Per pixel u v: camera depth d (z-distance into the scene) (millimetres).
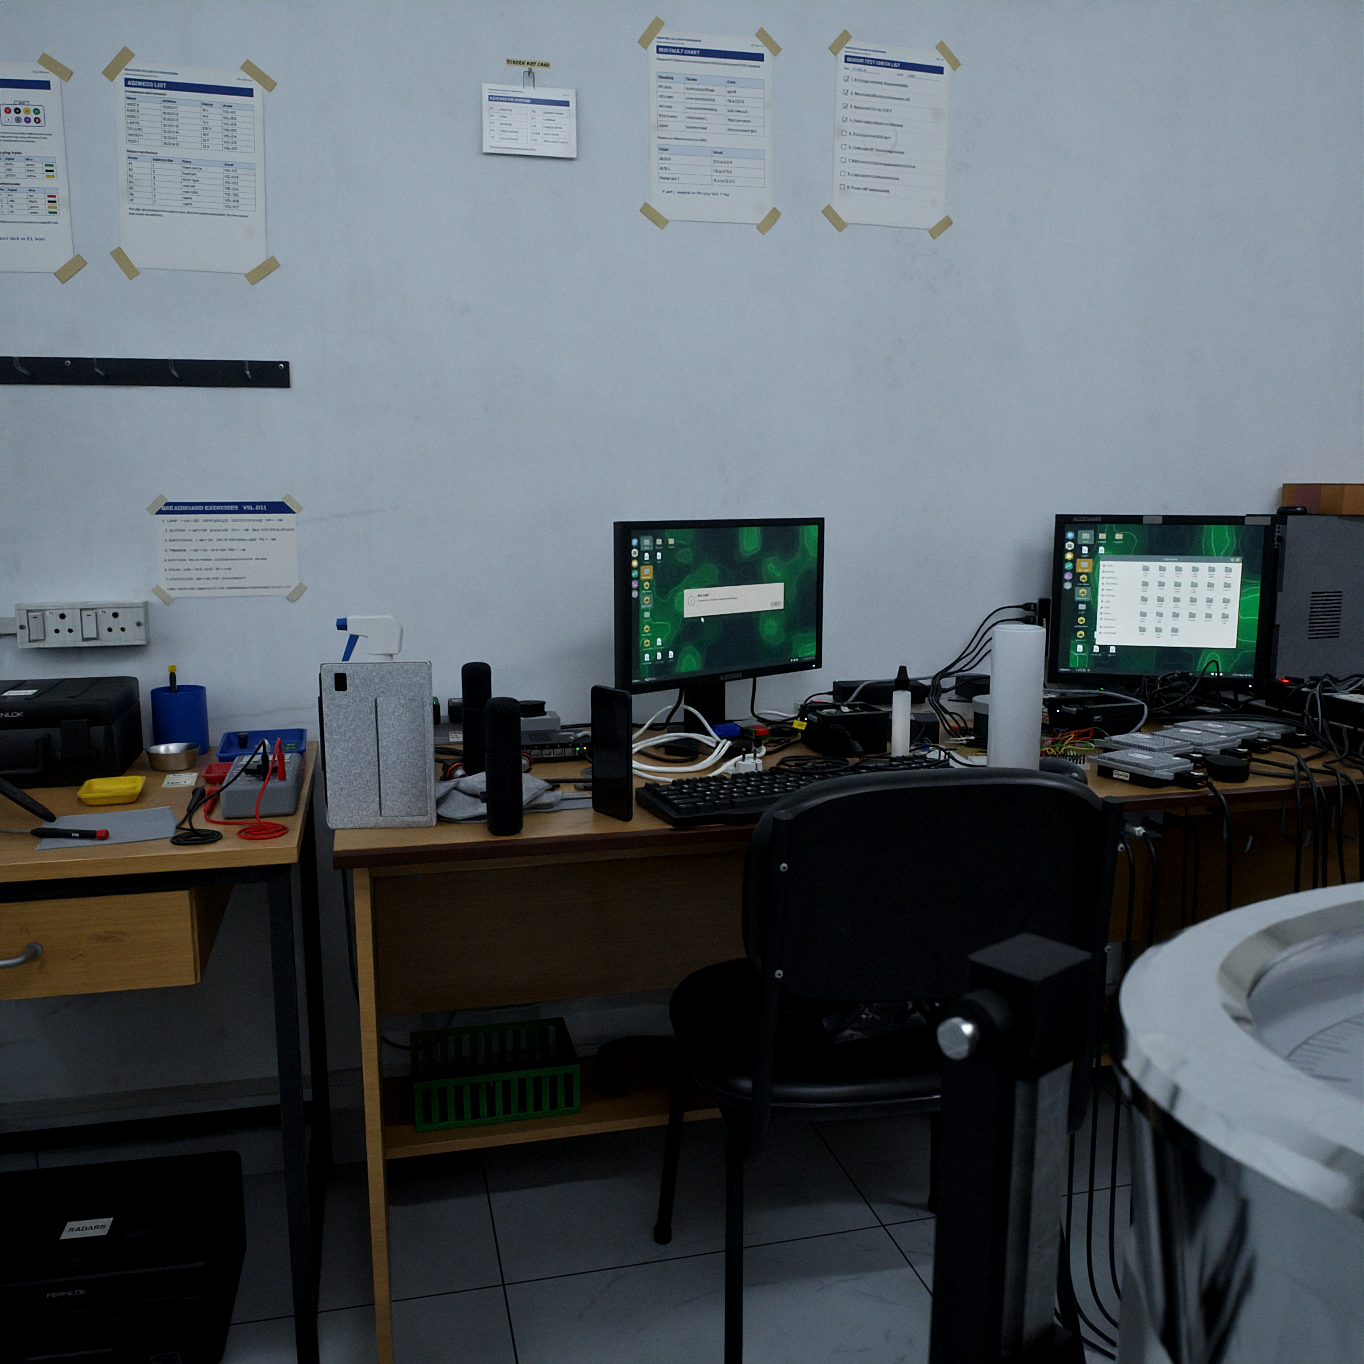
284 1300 1706
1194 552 2113
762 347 2034
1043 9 2063
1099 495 2232
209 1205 1666
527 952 1997
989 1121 281
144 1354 1542
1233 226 2216
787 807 1257
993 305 2124
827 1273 1772
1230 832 1586
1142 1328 296
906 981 1331
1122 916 2275
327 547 1912
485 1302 1706
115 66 1734
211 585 1877
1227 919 310
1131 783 1653
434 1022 2060
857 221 2040
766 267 2015
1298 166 2230
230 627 1894
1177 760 1663
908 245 2069
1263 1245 194
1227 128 2183
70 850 1342
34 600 1818
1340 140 2244
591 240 1939
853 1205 1943
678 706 1901
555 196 1914
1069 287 2154
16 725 1602
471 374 1925
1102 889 1315
